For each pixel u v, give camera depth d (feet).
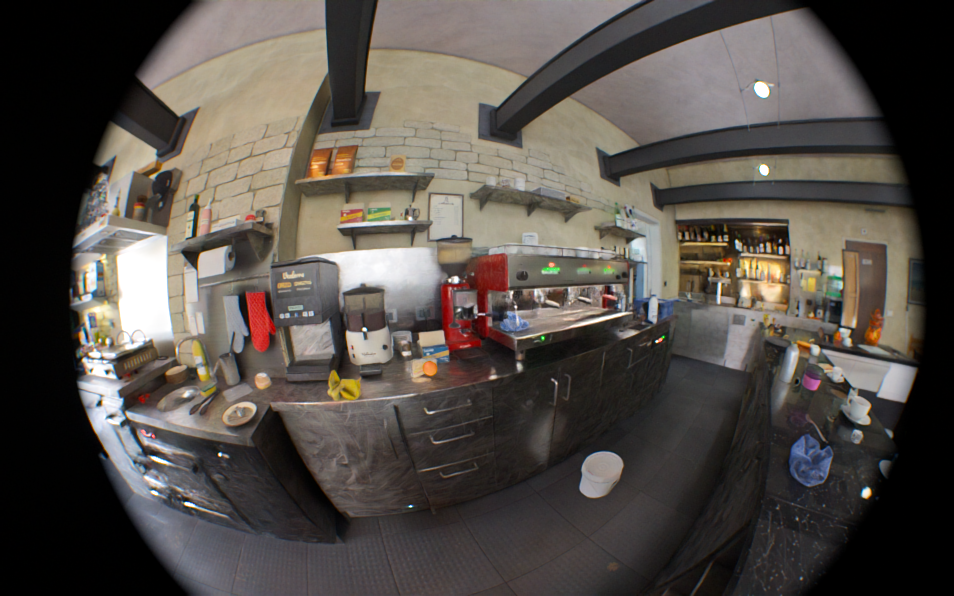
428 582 1.275
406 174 3.453
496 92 4.760
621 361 4.647
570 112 6.096
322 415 2.019
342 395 2.188
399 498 2.529
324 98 2.446
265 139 1.689
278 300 2.057
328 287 2.863
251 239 1.765
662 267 9.746
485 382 2.982
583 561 1.639
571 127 6.145
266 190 2.026
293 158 2.233
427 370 3.011
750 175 5.142
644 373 5.446
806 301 3.134
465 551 2.073
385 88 3.380
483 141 4.840
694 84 2.818
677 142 4.162
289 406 1.734
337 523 1.935
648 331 5.070
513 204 5.416
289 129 1.939
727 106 2.768
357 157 3.542
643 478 3.268
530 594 1.128
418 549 1.960
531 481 3.962
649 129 6.847
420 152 4.168
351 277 3.893
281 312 2.093
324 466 1.961
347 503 2.069
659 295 9.798
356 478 2.200
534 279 3.671
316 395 2.088
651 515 2.164
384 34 2.287
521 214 5.548
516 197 4.873
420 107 3.946
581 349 4.032
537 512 3.028
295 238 3.136
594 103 6.137
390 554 1.682
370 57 2.808
